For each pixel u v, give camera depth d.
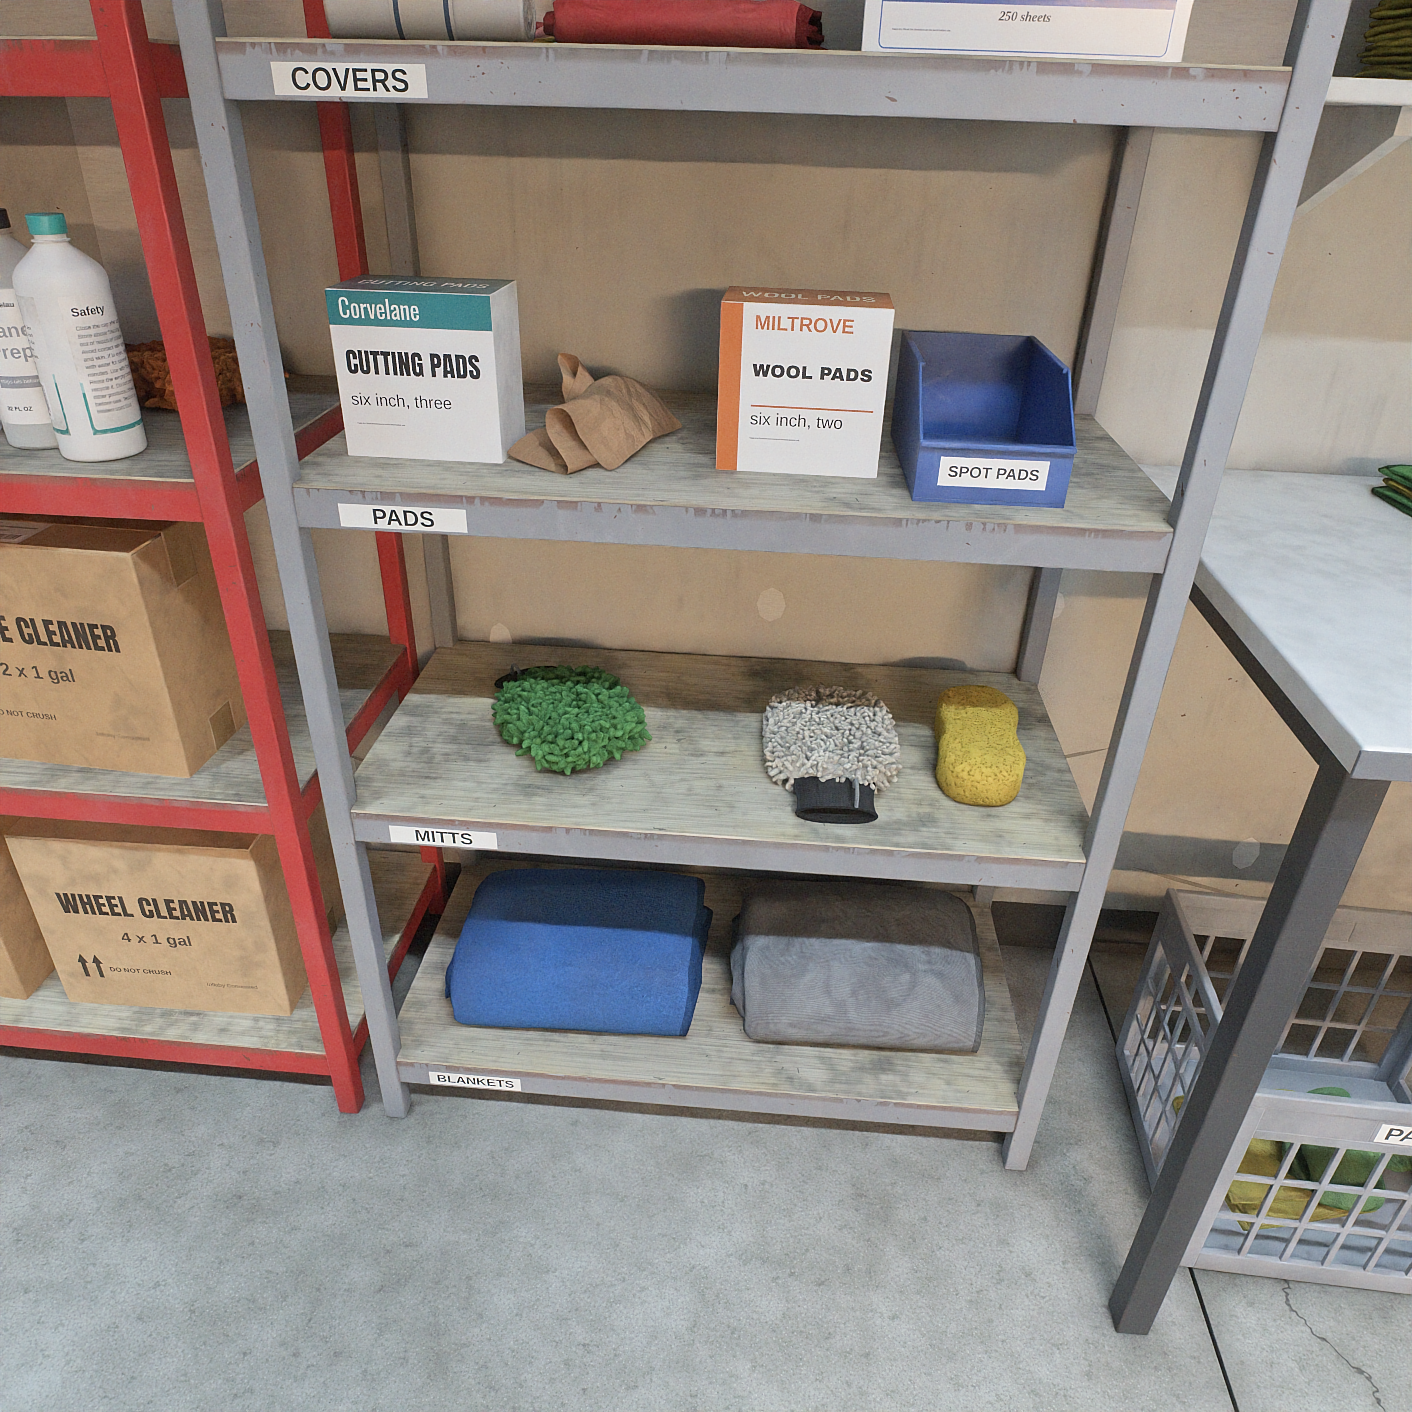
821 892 1.574
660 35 0.868
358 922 1.314
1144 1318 1.239
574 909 1.557
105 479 1.041
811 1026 1.430
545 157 1.276
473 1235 1.351
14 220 1.361
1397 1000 1.751
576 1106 1.529
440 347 1.047
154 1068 1.565
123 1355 1.206
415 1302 1.272
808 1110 1.430
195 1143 1.456
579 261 1.334
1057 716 1.611
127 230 1.356
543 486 1.042
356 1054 1.494
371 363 1.062
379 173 1.299
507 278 1.351
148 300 1.400
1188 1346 1.248
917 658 1.580
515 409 1.136
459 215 1.317
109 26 0.836
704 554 1.523
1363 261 1.261
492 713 1.431
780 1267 1.324
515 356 1.121
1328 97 0.928
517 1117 1.510
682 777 1.308
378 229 1.333
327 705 1.152
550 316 1.371
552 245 1.327
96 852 1.370
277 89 0.853
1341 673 0.888
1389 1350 1.247
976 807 1.269
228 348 1.287
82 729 1.263
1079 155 1.229
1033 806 1.273
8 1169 1.410
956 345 1.180
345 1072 1.461
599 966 1.460
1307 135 0.809
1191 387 1.351
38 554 1.146
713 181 1.275
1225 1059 1.022
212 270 1.373
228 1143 1.458
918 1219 1.386
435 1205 1.386
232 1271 1.298
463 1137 1.478
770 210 1.286
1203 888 1.753
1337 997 1.521
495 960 1.468
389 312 1.034
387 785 1.276
